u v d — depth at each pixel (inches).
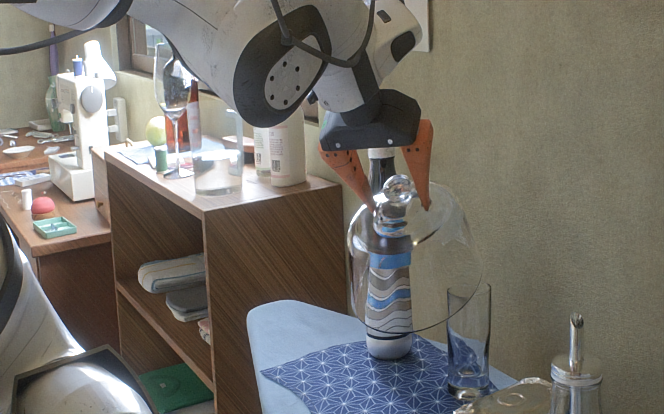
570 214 49.65
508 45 52.75
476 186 57.13
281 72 35.87
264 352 57.39
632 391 46.96
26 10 30.15
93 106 111.48
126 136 132.64
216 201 70.64
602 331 48.44
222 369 70.39
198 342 78.87
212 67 36.87
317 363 55.10
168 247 99.34
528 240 53.13
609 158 46.54
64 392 27.93
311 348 57.48
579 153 48.48
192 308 83.71
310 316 62.77
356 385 51.65
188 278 92.06
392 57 39.92
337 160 44.04
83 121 112.08
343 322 61.30
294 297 72.58
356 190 45.50
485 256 57.12
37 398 28.43
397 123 41.21
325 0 36.54
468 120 57.10
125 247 97.08
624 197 45.92
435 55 59.55
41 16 30.37
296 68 36.17
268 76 35.60
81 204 111.72
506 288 55.55
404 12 40.50
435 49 59.47
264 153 76.53
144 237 97.93
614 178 46.39
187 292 87.53
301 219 72.01
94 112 111.76
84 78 113.90
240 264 70.01
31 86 171.99
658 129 43.44
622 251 46.47
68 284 97.97
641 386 46.35
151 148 93.81
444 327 62.30
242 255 70.00
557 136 49.88
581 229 49.00
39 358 30.02
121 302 97.62
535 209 52.25
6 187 124.32
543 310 52.63
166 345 100.63
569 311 50.62
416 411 48.42
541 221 51.89
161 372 96.87
